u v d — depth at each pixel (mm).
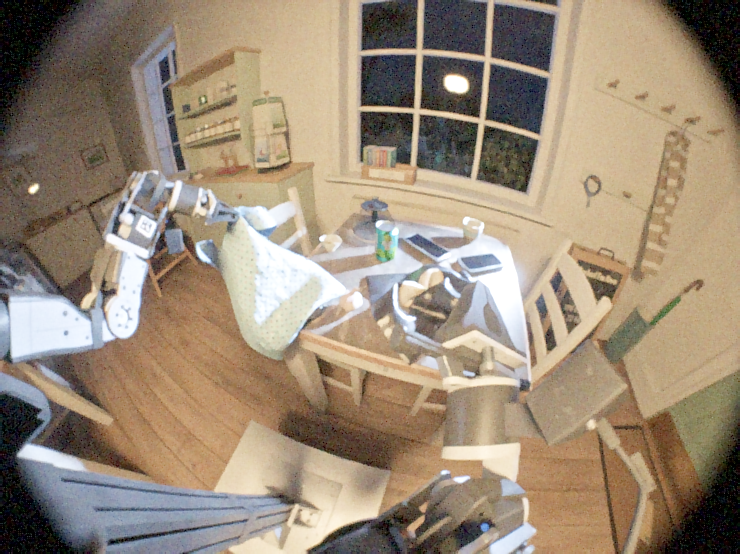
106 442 587
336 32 786
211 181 1288
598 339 1271
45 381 377
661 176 506
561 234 1061
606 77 463
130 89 1305
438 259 738
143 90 1376
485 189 1216
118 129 1795
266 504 260
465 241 868
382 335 532
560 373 81
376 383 1184
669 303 684
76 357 913
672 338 665
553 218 1035
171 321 1402
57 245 1375
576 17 384
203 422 886
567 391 73
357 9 741
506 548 53
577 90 575
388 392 1142
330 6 677
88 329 138
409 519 112
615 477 508
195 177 1363
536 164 1002
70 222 1501
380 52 911
